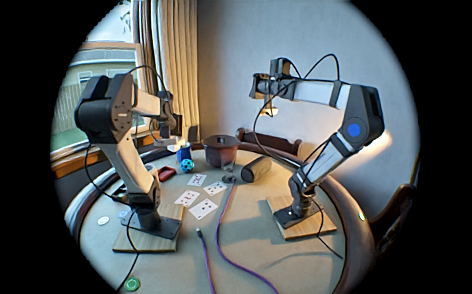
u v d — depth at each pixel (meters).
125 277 0.335
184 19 1.010
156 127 1.186
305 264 0.398
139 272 0.360
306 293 0.328
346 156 0.355
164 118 0.579
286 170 0.850
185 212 0.566
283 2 0.847
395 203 0.592
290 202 0.609
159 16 0.874
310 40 0.850
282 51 0.953
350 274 0.332
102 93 0.304
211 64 1.261
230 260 0.406
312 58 0.878
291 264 0.400
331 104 0.369
